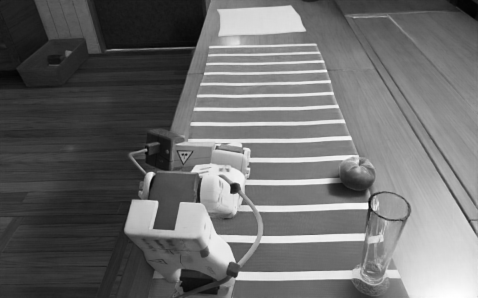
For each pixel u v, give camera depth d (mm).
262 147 714
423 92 867
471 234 533
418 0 1447
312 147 708
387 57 1030
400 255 509
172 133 444
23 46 2999
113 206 1842
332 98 852
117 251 1621
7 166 2129
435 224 550
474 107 807
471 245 518
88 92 2822
